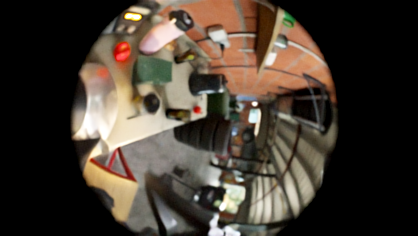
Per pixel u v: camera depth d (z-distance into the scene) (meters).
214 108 1.406
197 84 0.475
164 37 0.135
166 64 0.252
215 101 1.384
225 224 0.760
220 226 0.674
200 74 0.472
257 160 4.207
